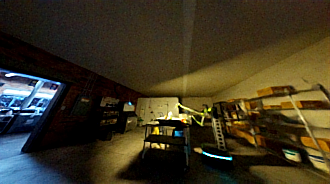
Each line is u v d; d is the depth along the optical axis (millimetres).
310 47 1484
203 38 1420
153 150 1687
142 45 1623
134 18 1150
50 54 1958
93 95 2866
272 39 1389
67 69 2240
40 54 1819
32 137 1766
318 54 1401
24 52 1634
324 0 903
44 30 1383
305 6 958
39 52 1807
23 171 1163
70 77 2288
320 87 1366
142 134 3175
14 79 6928
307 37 1331
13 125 2700
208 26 1220
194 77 3016
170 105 4881
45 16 1168
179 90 4928
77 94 2431
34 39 1576
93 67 2563
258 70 2376
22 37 1541
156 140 1480
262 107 2251
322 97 1379
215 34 1339
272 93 1795
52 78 1966
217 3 960
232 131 3413
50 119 1911
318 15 1038
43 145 1809
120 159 1529
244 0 926
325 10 987
